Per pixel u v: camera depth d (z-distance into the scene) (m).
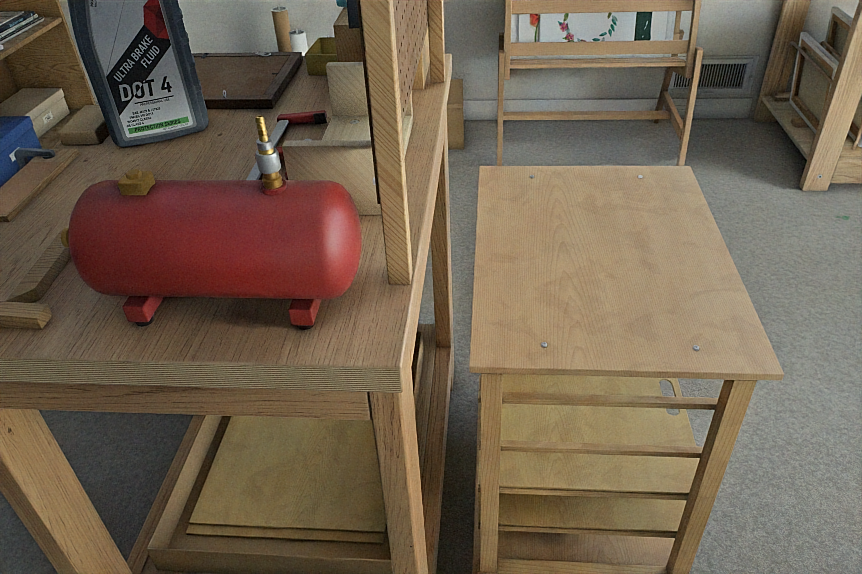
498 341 0.949
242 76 1.286
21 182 1.004
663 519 1.227
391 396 0.770
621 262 1.081
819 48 2.498
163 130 1.102
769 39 2.821
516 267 1.082
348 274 0.705
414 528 0.931
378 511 1.330
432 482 1.395
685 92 2.971
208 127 1.154
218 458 1.448
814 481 1.548
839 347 1.880
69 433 1.750
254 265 0.676
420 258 0.852
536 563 1.286
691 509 1.118
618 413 1.280
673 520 1.224
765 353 0.909
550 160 2.792
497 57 2.953
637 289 1.026
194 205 0.680
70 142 1.114
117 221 0.681
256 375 0.707
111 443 1.718
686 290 1.019
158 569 1.264
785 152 2.764
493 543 1.216
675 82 2.949
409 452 0.856
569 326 0.967
